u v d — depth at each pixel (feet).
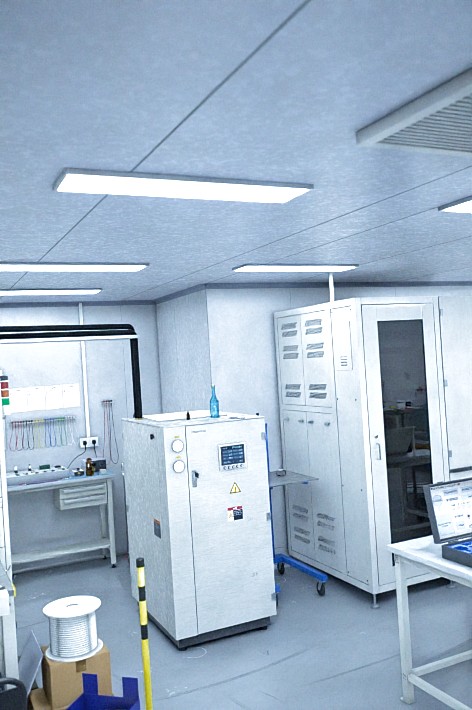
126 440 16.056
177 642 13.803
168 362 21.217
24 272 14.112
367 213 10.249
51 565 20.326
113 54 4.511
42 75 4.763
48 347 20.507
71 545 20.138
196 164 7.147
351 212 10.093
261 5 4.001
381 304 15.935
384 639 13.766
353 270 17.326
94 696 9.748
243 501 14.313
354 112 5.887
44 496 20.315
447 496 10.971
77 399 20.828
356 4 4.058
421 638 13.704
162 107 5.497
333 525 16.820
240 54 4.628
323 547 19.036
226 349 18.404
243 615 14.227
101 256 12.688
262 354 18.882
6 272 13.955
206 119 5.833
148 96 5.254
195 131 6.120
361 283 20.377
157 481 14.101
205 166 7.241
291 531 18.769
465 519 11.010
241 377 18.574
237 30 4.287
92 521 20.919
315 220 10.538
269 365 18.968
